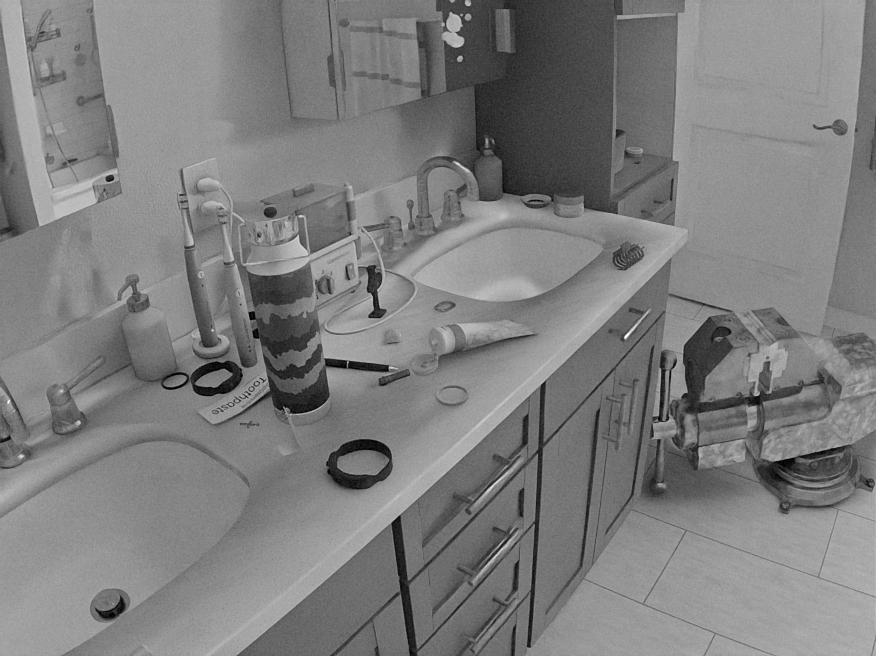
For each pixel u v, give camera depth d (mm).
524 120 1556
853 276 2589
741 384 1669
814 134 2323
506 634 1215
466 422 852
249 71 1079
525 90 1520
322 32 1052
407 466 782
